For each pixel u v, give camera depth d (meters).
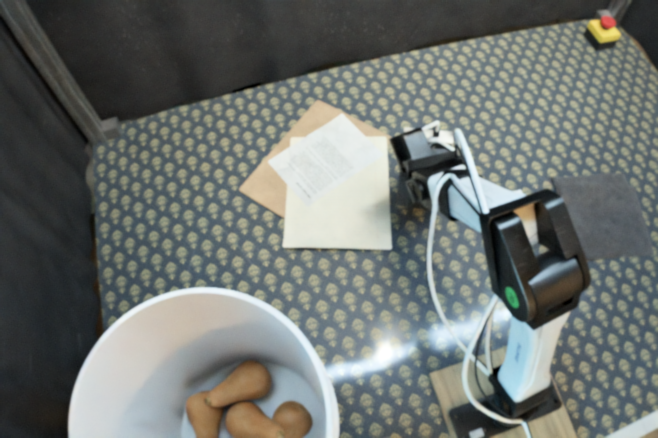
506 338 0.872
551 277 0.505
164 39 0.977
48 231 0.781
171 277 0.946
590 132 1.088
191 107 1.148
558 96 1.140
